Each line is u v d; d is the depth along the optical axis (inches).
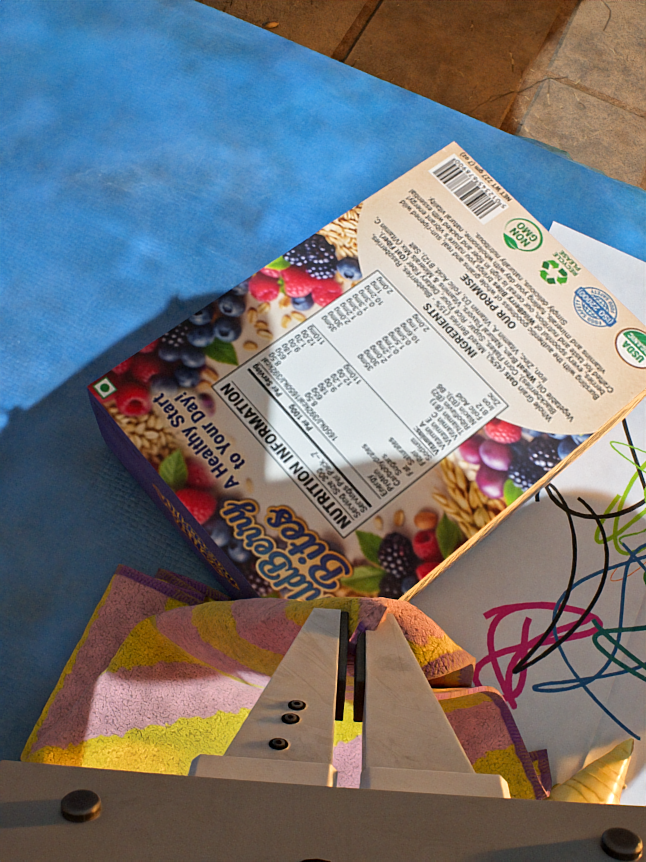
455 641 16.34
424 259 16.29
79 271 18.33
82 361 17.66
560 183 20.10
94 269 18.37
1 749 15.08
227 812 5.84
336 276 16.02
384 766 7.00
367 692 7.98
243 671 12.96
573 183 20.13
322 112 20.22
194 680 15.29
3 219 18.61
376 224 16.47
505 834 5.78
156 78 20.19
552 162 20.28
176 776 6.14
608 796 14.73
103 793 5.94
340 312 15.78
